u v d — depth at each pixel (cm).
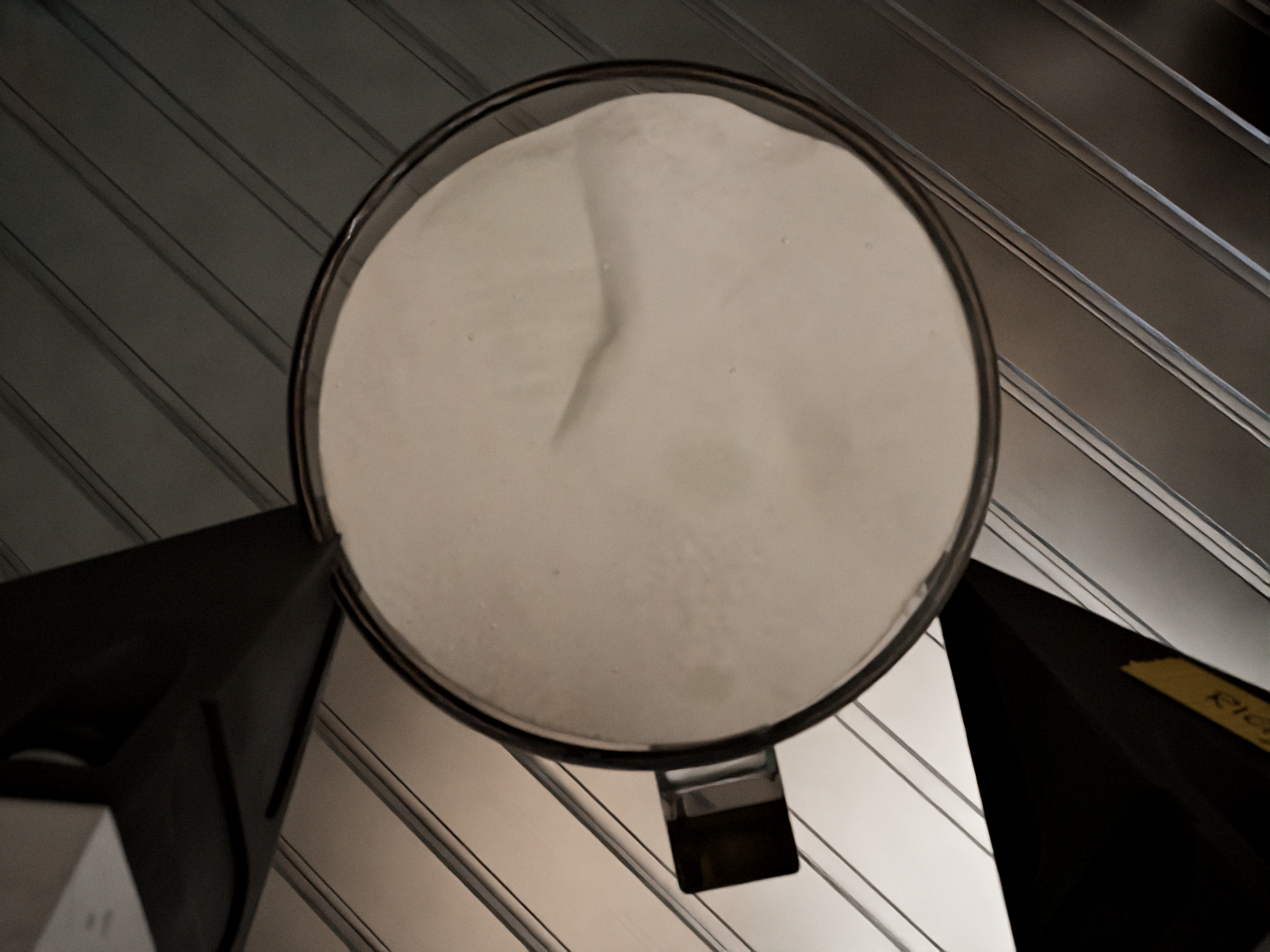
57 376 42.7
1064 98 41.2
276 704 8.8
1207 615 37.2
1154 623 37.3
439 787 38.4
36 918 5.1
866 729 38.7
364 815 38.4
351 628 39.7
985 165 41.0
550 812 37.9
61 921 5.2
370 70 44.0
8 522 41.7
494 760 38.4
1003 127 41.2
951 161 41.1
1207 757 8.3
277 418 41.5
